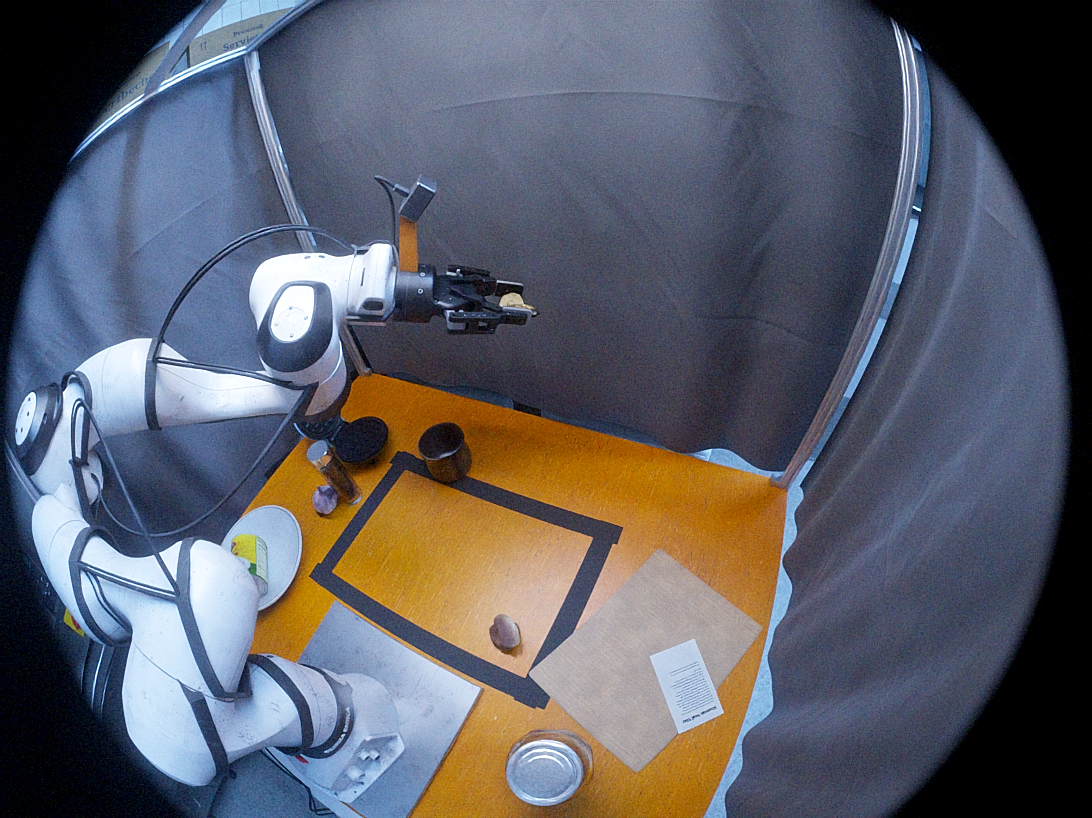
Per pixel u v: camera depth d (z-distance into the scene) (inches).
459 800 14.24
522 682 19.06
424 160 20.40
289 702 10.70
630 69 12.74
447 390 45.09
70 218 8.11
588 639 20.30
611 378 27.79
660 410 26.94
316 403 17.17
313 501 27.26
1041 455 2.97
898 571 8.86
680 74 11.77
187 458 22.81
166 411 12.66
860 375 47.36
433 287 17.60
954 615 5.41
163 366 12.33
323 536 26.57
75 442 8.89
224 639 8.35
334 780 12.57
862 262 14.00
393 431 33.08
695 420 25.75
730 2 8.07
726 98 11.74
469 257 24.85
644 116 14.23
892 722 5.27
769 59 9.68
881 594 9.42
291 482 30.37
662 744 15.52
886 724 5.48
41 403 6.25
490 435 31.60
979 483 5.72
